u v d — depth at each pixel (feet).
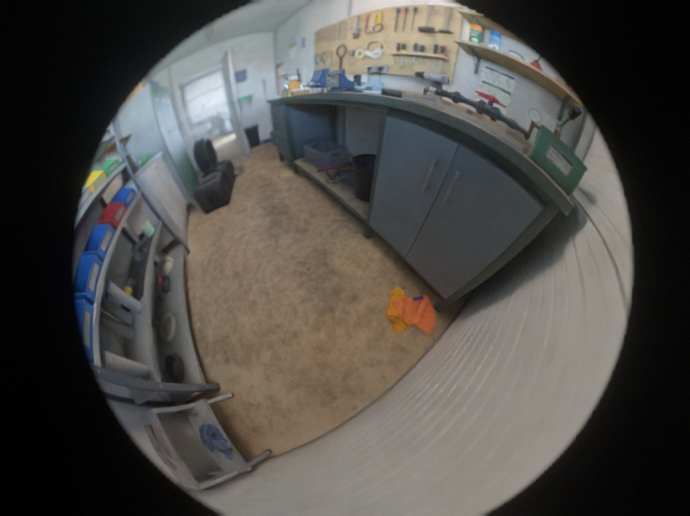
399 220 2.631
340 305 3.023
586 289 0.296
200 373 1.703
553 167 0.534
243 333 2.575
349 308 3.001
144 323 1.035
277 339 2.602
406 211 2.394
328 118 4.553
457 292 2.367
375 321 2.892
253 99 5.648
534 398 0.298
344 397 2.169
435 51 1.078
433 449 0.541
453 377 1.227
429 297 3.177
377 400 2.057
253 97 5.532
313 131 4.683
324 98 2.044
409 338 2.737
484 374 0.877
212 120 9.681
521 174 0.863
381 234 3.266
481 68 0.859
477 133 0.934
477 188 1.319
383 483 0.418
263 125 7.557
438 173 1.611
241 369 2.214
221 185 3.917
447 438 0.563
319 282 3.246
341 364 2.468
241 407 1.822
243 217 4.189
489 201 1.277
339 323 2.844
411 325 2.867
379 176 2.423
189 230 3.917
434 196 1.844
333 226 4.064
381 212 2.897
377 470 0.584
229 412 1.702
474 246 1.707
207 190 3.707
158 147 1.839
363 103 1.752
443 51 0.980
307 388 2.207
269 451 1.399
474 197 1.405
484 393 0.697
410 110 1.287
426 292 3.235
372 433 1.195
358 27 1.226
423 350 2.616
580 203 0.511
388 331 2.801
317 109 4.043
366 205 3.728
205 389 1.544
